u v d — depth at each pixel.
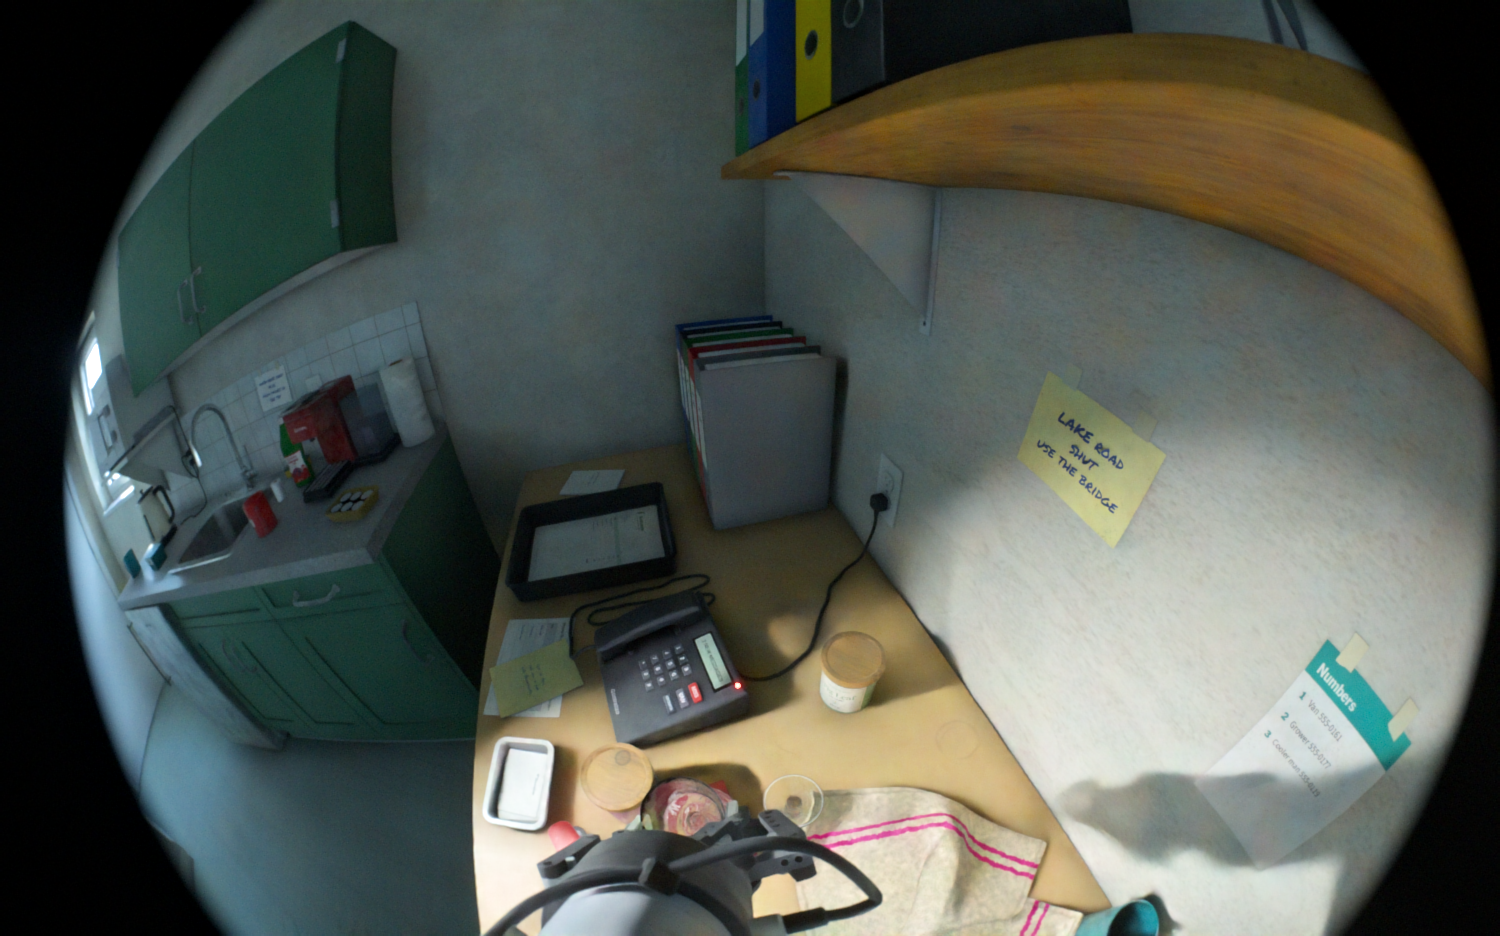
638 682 0.576
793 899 0.358
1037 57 0.080
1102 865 0.312
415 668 0.822
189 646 0.408
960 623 0.607
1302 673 0.143
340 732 0.828
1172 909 0.188
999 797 0.446
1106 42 0.056
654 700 0.550
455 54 0.528
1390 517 0.080
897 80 0.150
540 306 1.014
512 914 0.071
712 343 0.917
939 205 0.462
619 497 0.953
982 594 0.550
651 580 0.795
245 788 0.492
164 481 0.486
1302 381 0.145
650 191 0.954
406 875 0.629
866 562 0.839
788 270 1.002
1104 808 0.331
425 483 0.890
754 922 0.101
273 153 0.281
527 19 0.551
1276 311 0.152
